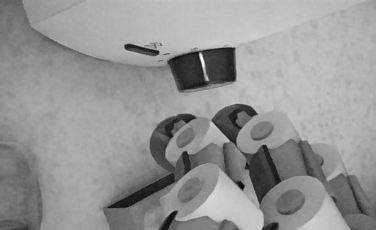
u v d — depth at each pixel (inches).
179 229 3.61
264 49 18.32
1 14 14.61
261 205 4.18
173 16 12.12
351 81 19.93
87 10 12.64
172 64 14.39
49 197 14.83
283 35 18.71
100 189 15.48
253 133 4.67
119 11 12.35
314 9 12.96
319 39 19.40
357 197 4.86
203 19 12.11
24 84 14.75
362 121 20.02
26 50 14.84
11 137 14.50
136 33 13.08
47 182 14.84
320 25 19.47
